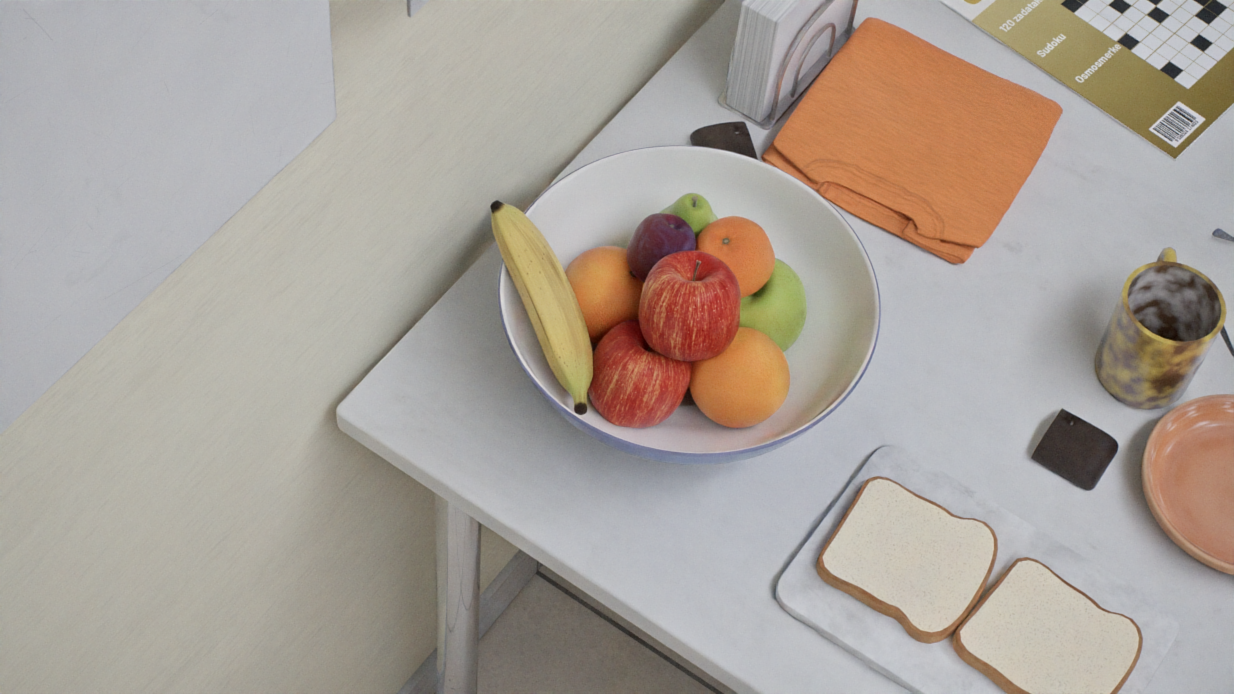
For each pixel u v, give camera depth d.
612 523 1.561
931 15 1.877
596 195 1.649
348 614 1.922
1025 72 1.844
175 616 1.590
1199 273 1.606
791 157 1.751
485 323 1.658
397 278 1.610
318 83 1.013
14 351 0.907
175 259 0.985
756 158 1.750
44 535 1.345
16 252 0.868
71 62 0.830
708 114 1.795
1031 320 1.690
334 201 1.447
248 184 1.007
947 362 1.662
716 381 1.537
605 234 1.658
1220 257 1.738
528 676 2.286
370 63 1.384
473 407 1.613
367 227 1.515
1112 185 1.776
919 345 1.670
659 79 1.815
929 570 1.526
